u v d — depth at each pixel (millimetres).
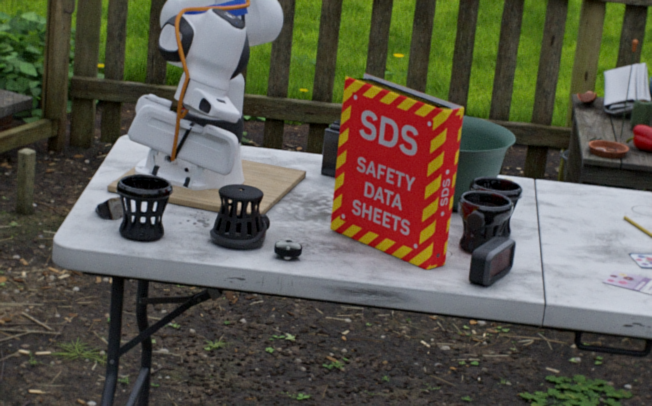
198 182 3842
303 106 6434
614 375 5078
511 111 7466
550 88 6413
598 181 5443
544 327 3501
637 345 5298
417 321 5313
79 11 6409
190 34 3447
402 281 3483
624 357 5205
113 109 6510
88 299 5235
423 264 3552
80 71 6474
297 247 3523
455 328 5293
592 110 5907
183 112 3822
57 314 5110
